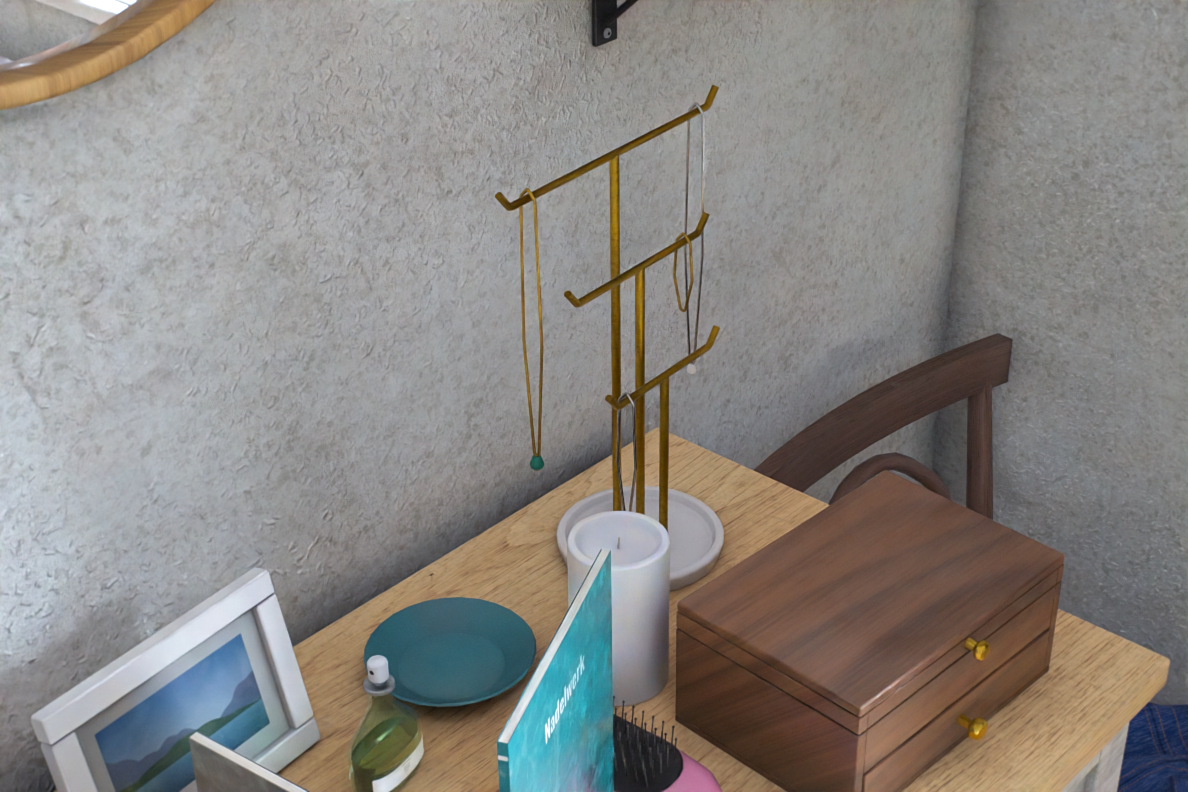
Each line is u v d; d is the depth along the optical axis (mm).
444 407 1344
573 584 1186
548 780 937
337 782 1156
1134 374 1774
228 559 1228
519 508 1456
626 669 1200
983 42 1744
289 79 1125
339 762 1173
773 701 1118
